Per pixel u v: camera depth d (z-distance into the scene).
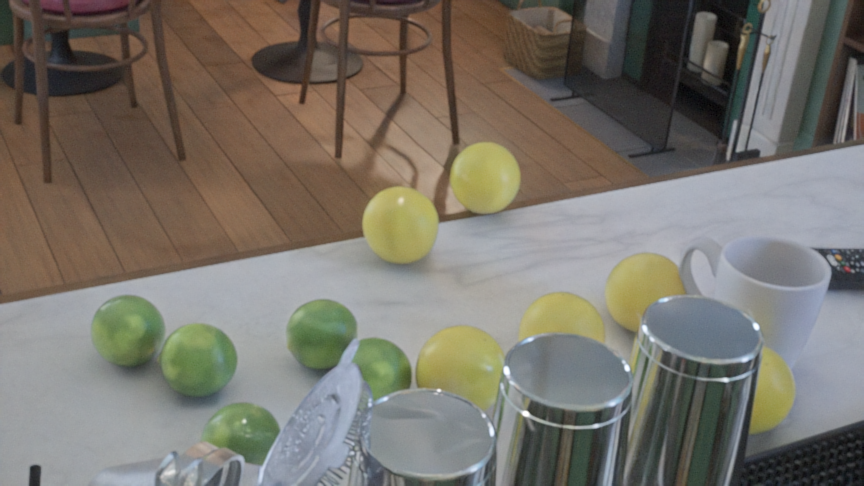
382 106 4.008
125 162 3.511
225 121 3.813
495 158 1.124
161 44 3.410
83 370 0.900
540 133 3.906
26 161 3.474
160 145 3.627
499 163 1.123
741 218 1.195
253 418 0.781
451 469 0.546
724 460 0.670
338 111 3.589
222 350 0.859
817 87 3.532
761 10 3.374
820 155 1.344
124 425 0.847
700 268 1.101
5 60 4.128
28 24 4.250
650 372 0.657
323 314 0.895
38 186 3.344
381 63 4.353
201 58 4.273
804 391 0.942
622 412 0.609
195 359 0.849
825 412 0.919
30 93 3.887
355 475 0.563
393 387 0.853
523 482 0.619
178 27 4.532
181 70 4.162
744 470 0.834
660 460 0.670
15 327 0.943
